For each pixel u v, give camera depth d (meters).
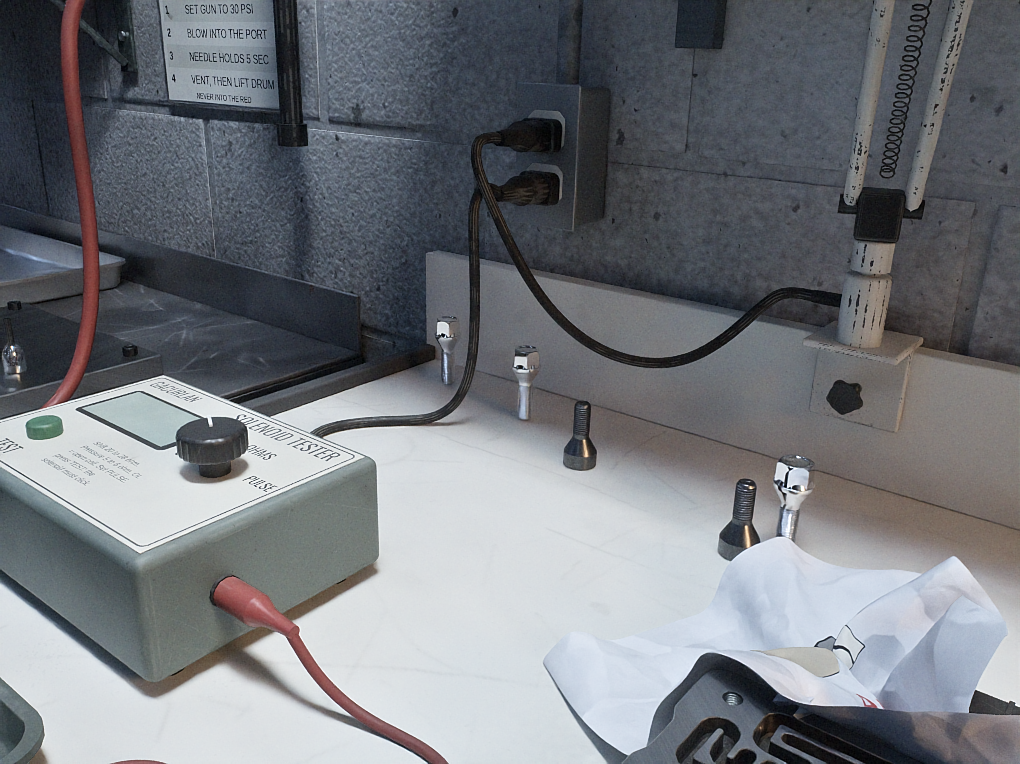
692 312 0.667
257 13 0.904
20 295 1.040
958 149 0.551
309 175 0.928
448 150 0.802
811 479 0.511
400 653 0.434
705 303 0.684
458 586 0.489
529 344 0.773
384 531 0.543
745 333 0.645
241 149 0.987
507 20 0.729
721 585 0.462
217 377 0.844
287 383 0.859
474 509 0.572
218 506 0.417
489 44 0.746
